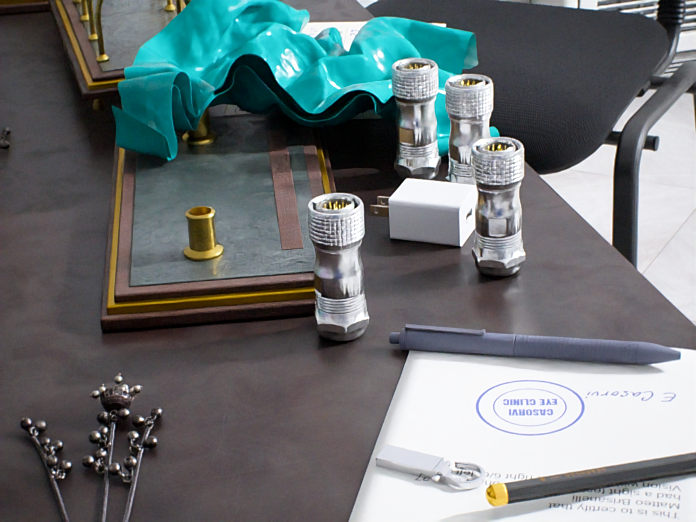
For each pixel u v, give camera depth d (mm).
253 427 804
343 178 1067
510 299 909
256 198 1000
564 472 756
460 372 839
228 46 1171
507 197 912
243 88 1095
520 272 937
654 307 893
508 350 845
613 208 1966
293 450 784
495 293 916
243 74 1083
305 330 888
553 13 2231
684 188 2895
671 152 3039
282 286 903
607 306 897
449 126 1098
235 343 879
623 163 1948
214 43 1157
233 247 941
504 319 889
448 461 760
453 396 818
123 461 770
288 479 762
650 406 800
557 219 998
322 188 1011
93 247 993
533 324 883
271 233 955
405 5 2289
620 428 784
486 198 914
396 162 1056
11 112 1202
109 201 1052
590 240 970
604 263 943
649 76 2112
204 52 1155
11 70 1283
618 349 830
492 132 1084
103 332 897
